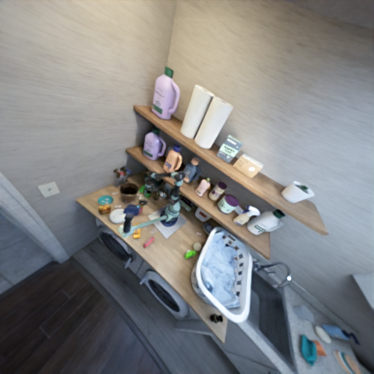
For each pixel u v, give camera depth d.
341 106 0.721
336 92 0.710
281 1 0.685
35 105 0.635
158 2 0.784
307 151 0.843
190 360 1.485
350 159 0.789
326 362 1.148
